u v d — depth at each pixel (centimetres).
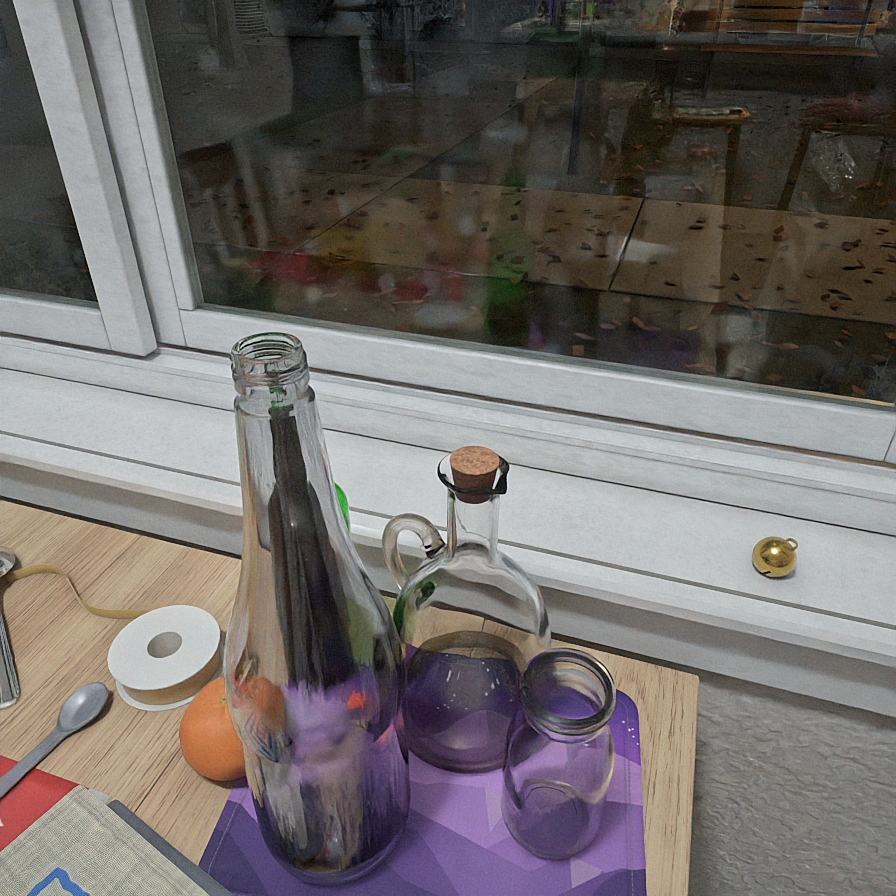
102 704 48.9
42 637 54.9
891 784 57.4
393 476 63.6
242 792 44.7
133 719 49.0
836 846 63.4
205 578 60.2
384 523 58.3
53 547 63.3
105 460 65.6
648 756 46.8
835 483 56.2
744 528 57.8
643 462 60.5
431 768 46.0
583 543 56.3
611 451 61.0
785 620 49.7
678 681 51.6
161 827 42.9
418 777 45.5
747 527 57.9
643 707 49.8
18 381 77.8
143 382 74.3
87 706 49.4
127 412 72.5
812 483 56.7
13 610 57.2
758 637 52.4
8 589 59.1
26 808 43.9
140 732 48.2
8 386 76.9
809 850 64.8
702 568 54.0
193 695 50.5
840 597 51.5
